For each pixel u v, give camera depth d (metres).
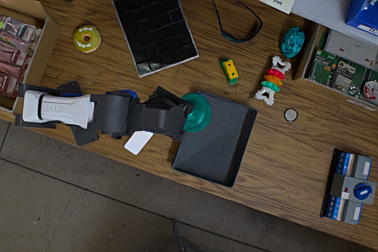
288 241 2.277
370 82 1.398
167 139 1.372
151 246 2.210
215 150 1.383
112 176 2.194
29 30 1.288
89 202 2.183
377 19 0.840
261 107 1.401
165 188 2.219
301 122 1.413
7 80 1.266
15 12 1.326
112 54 1.358
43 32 1.222
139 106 0.815
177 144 1.375
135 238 2.203
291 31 1.354
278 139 1.406
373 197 1.338
